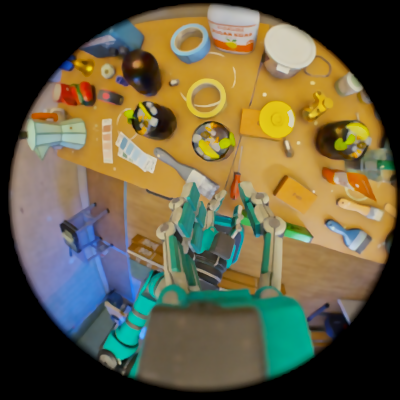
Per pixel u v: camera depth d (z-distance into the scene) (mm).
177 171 383
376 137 220
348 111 228
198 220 134
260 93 277
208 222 247
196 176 371
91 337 1773
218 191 388
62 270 1378
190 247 115
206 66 280
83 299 1812
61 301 1336
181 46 269
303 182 321
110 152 432
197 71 289
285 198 322
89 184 1566
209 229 231
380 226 283
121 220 1613
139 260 1401
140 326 331
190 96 296
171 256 74
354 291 1167
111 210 1603
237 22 153
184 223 96
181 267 73
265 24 202
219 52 259
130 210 1512
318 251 1131
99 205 1641
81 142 432
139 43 265
